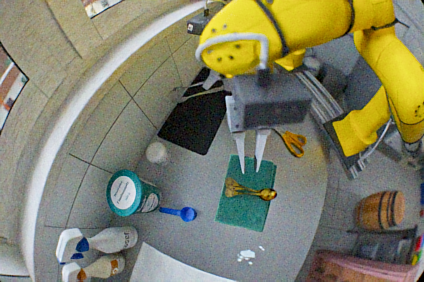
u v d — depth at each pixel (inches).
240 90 4.42
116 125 12.37
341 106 52.20
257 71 4.00
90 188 10.61
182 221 13.37
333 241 30.59
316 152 14.69
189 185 15.12
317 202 12.07
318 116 15.81
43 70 5.56
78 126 7.56
